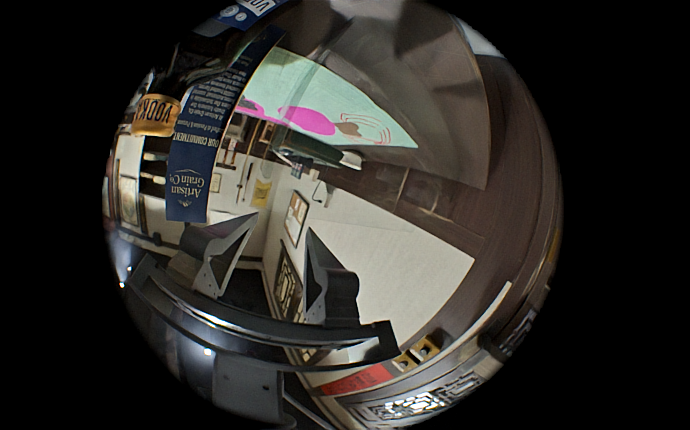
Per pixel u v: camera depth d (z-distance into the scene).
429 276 0.355
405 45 0.051
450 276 0.300
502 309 0.112
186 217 0.080
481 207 0.258
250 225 0.108
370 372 0.357
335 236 0.780
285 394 0.058
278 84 0.176
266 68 0.126
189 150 0.066
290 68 0.127
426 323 0.301
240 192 1.901
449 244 0.328
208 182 0.088
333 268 0.083
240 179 1.798
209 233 0.060
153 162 0.836
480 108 0.066
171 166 0.058
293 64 0.118
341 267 0.089
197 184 0.081
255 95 0.227
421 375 0.191
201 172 0.081
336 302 0.064
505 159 0.180
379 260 0.528
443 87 0.079
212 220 1.752
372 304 0.499
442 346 0.215
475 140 0.121
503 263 0.168
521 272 0.102
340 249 0.727
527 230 0.114
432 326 0.280
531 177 0.100
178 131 0.052
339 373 0.486
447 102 0.096
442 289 0.307
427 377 0.168
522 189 0.136
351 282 0.070
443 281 0.313
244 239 0.101
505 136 0.163
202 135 0.069
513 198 0.165
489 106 0.184
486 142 0.104
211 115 0.067
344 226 0.734
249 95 0.226
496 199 0.217
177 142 0.055
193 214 0.085
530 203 0.110
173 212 0.069
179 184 0.068
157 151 0.832
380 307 0.466
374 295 0.504
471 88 0.053
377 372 0.333
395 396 0.185
